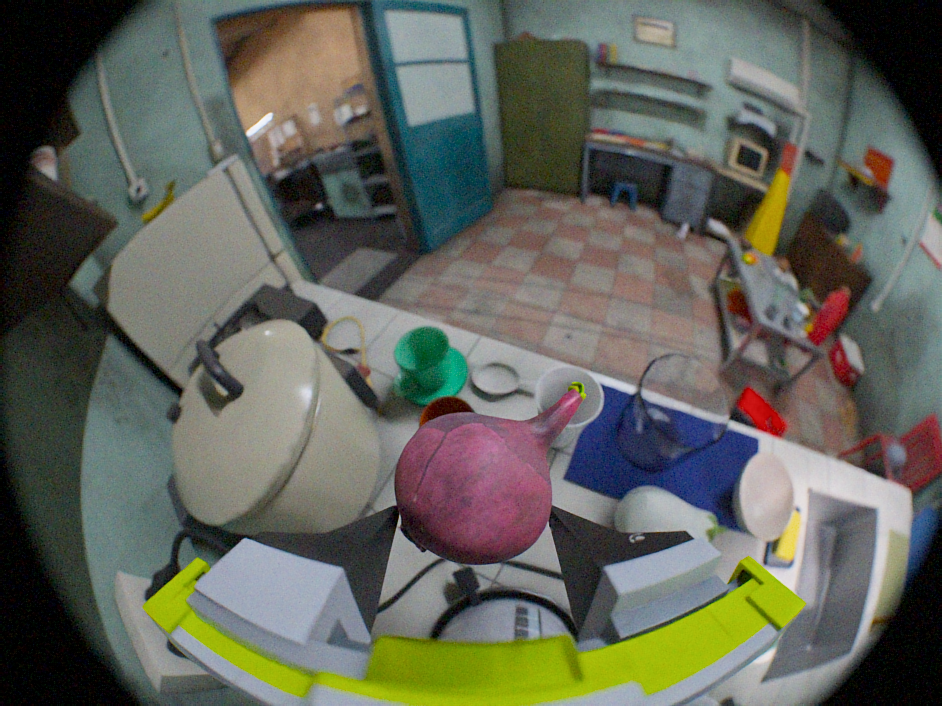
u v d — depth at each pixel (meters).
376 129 1.472
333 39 1.404
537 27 1.568
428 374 0.394
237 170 0.464
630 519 0.244
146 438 0.232
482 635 0.146
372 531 0.084
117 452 0.137
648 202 2.642
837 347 0.969
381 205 2.749
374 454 0.341
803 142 0.901
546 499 0.098
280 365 0.228
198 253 0.460
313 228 3.208
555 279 1.839
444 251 2.221
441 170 1.879
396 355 0.404
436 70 1.308
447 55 1.276
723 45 0.772
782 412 0.980
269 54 1.533
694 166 1.667
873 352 0.615
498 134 2.503
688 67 1.220
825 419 0.835
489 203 2.539
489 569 0.282
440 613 0.247
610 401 0.402
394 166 1.686
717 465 0.303
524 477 0.095
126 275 0.275
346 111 2.194
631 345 1.429
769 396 1.063
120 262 0.249
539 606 0.222
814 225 1.174
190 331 0.498
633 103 1.878
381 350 0.527
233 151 0.683
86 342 0.152
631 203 2.615
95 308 0.221
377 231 2.695
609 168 2.604
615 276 1.808
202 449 0.167
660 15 0.886
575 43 1.391
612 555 0.063
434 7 0.898
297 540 0.064
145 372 0.379
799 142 0.951
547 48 1.537
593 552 0.067
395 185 1.825
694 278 1.737
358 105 2.098
